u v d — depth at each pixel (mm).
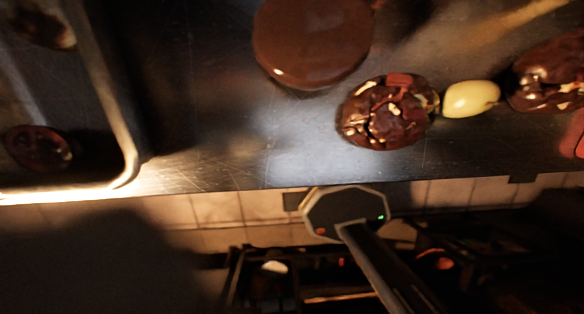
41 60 170
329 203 955
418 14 171
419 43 179
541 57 167
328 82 150
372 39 138
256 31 141
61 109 185
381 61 183
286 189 1199
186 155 208
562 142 221
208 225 1269
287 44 142
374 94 163
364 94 168
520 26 178
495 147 220
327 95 192
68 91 180
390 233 1358
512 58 187
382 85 164
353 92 182
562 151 225
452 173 229
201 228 1274
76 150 175
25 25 137
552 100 176
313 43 140
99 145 199
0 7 133
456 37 179
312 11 135
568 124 214
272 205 1235
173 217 1236
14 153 168
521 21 176
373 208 977
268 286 1248
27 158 171
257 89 187
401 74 161
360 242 827
